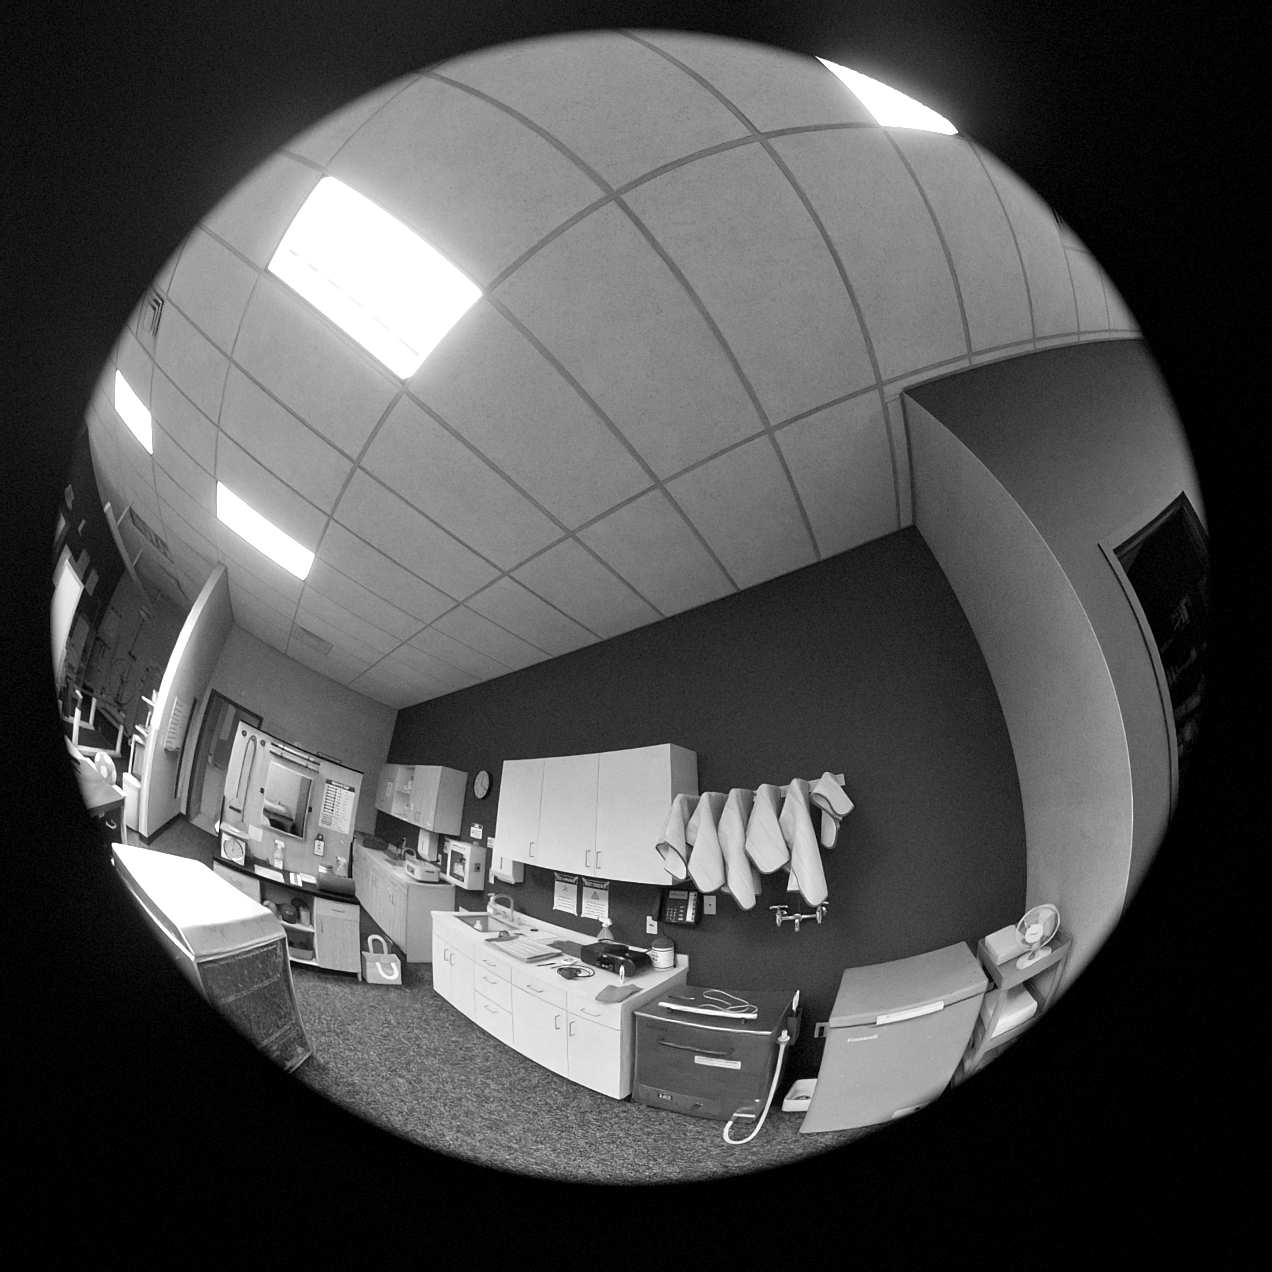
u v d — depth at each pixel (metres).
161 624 2.679
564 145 0.430
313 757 1.945
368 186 0.343
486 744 3.310
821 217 0.599
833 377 1.172
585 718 2.711
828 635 1.896
